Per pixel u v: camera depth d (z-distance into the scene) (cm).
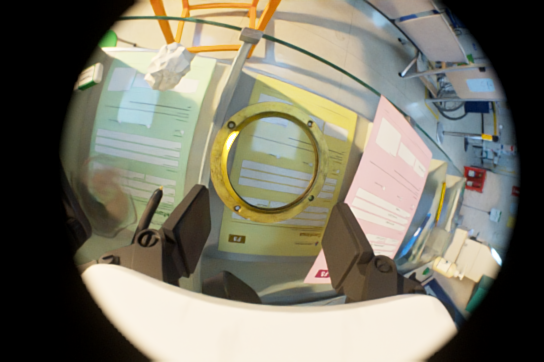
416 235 32.7
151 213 13.9
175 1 60.8
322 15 101.0
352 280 6.4
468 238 66.5
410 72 146.2
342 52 112.6
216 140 16.0
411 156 27.7
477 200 228.9
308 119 19.0
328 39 106.7
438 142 186.1
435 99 145.9
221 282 15.5
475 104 108.3
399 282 5.5
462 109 235.0
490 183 201.4
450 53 71.3
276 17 90.4
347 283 6.7
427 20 56.9
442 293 41.8
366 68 122.8
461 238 67.9
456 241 70.7
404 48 139.4
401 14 66.7
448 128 200.6
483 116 360.6
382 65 129.0
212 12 74.5
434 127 177.6
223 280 15.8
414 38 84.5
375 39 122.5
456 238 71.4
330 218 9.9
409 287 5.1
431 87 137.5
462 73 80.8
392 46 131.7
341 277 7.0
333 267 8.1
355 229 7.5
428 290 43.3
